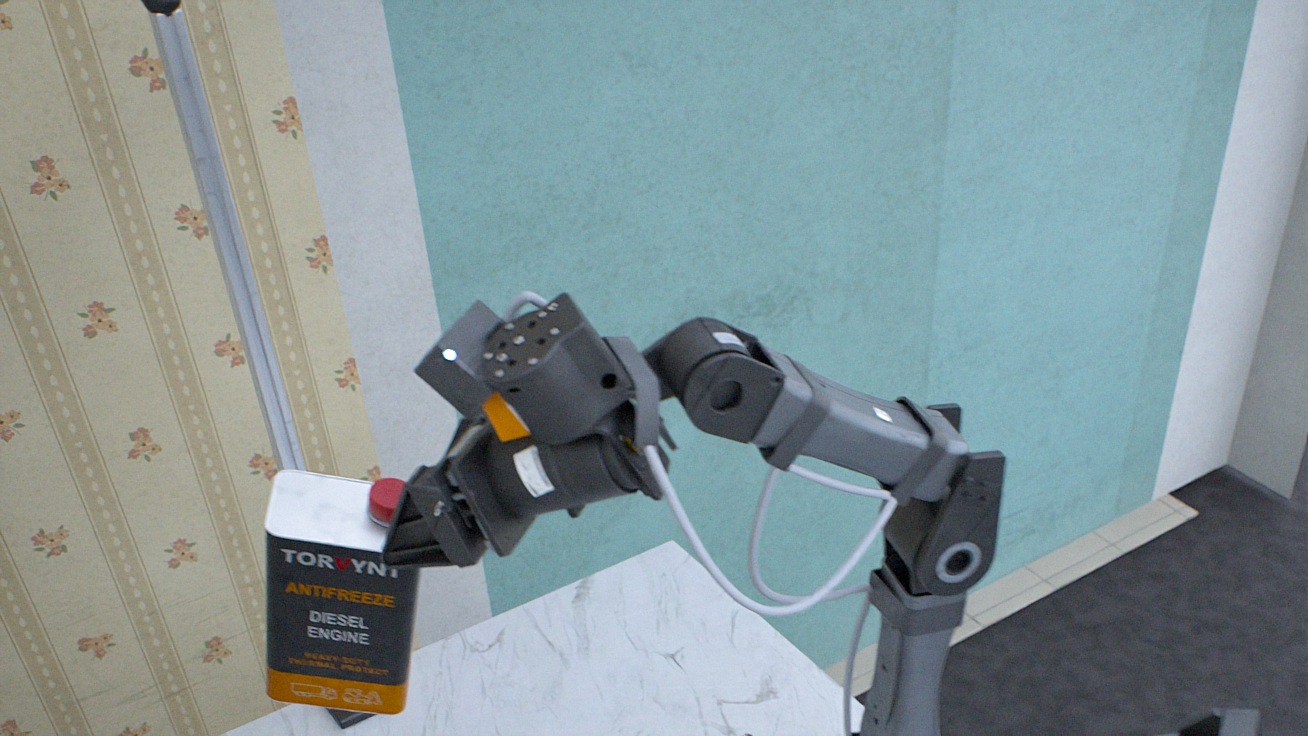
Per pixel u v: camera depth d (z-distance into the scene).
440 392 0.937
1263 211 2.883
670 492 0.952
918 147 2.223
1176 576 3.071
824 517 2.575
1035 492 2.940
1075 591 3.032
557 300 0.909
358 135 1.678
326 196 1.695
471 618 2.197
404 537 1.021
